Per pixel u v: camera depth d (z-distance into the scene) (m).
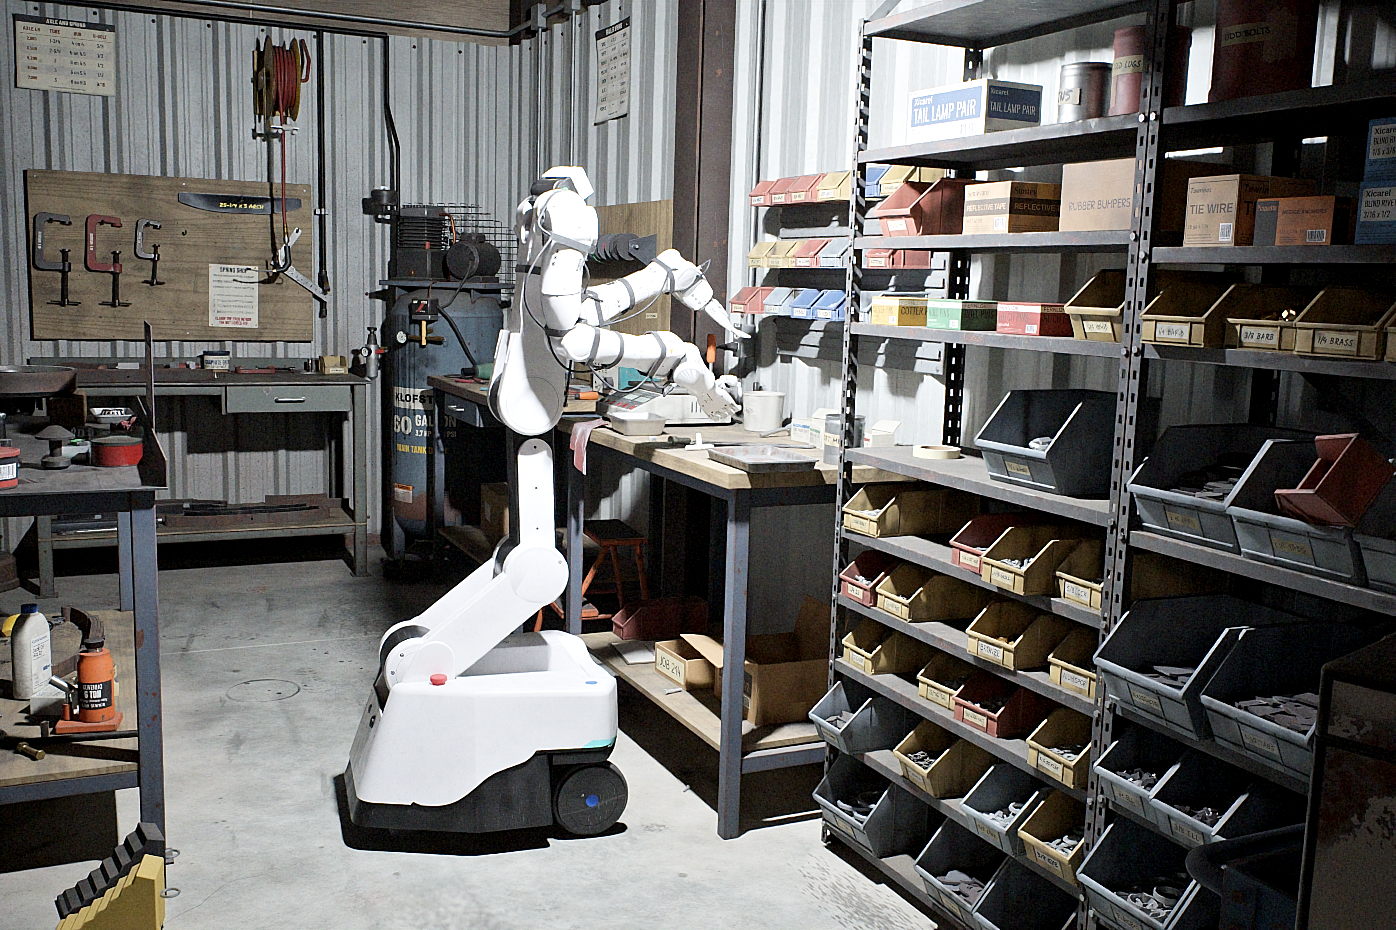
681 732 3.884
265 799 3.303
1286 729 1.856
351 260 6.209
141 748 2.881
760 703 3.307
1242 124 2.194
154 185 5.743
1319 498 1.760
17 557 5.747
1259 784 1.980
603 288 3.507
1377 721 0.939
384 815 3.012
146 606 2.843
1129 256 2.165
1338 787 0.963
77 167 5.657
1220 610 2.285
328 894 2.811
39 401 3.789
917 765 2.742
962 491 2.991
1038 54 2.930
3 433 2.974
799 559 3.991
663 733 3.871
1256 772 1.970
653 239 4.763
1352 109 2.026
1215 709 1.991
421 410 5.808
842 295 3.449
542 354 3.076
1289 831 1.263
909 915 2.796
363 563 5.741
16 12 5.479
